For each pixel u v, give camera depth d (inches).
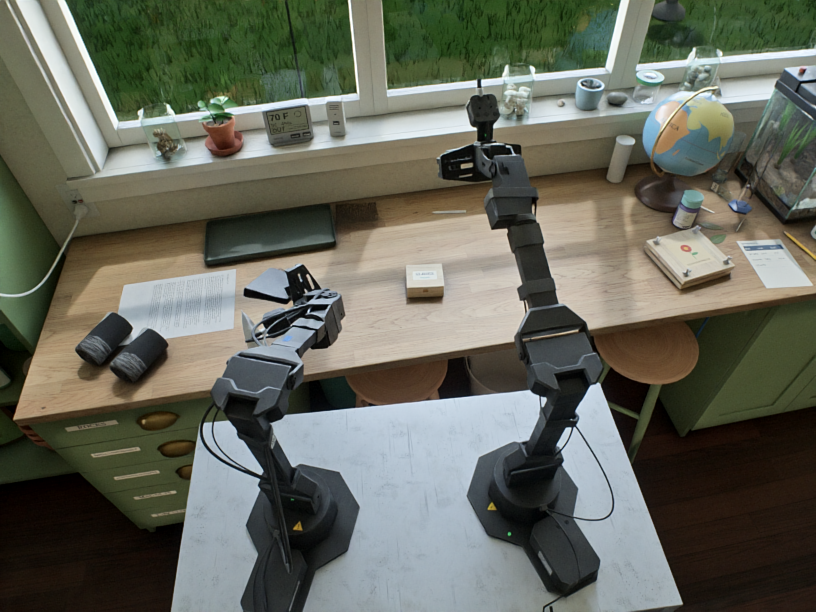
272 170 60.81
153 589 67.15
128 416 50.81
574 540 38.46
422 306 54.59
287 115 57.69
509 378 86.15
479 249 59.75
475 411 47.90
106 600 66.35
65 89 51.86
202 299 55.94
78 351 49.70
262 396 28.64
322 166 61.56
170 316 54.55
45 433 50.56
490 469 44.00
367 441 46.28
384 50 58.01
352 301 55.26
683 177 67.38
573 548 37.58
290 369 29.90
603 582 38.53
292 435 46.81
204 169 58.48
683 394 76.58
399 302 55.01
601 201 64.64
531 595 38.13
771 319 58.02
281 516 29.93
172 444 55.06
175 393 48.61
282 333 42.38
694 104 55.25
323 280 57.28
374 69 59.32
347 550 40.37
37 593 66.93
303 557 39.88
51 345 52.51
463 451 45.47
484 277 56.98
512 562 39.63
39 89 49.88
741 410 74.73
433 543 40.67
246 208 64.51
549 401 30.31
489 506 42.02
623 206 63.95
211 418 53.36
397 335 52.28
